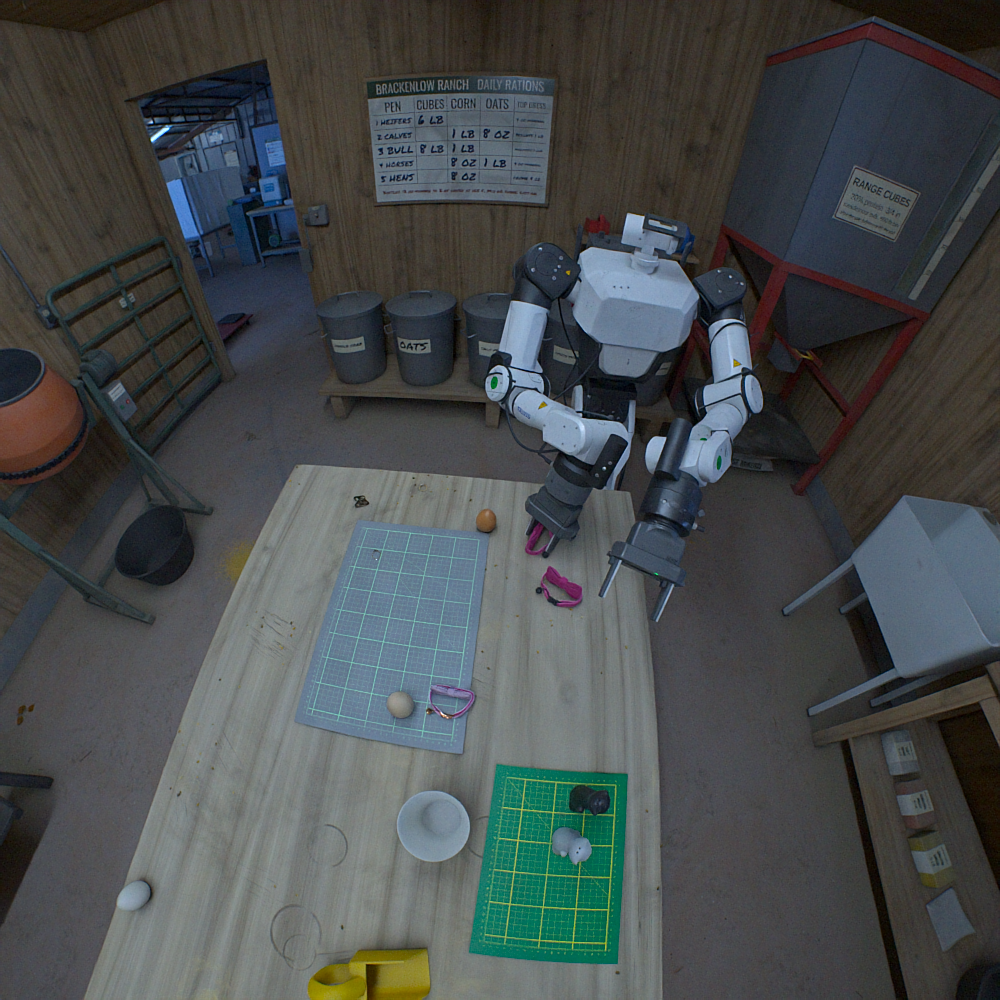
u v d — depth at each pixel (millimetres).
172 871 380
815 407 2074
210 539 1774
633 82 1205
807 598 1441
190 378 2388
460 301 2201
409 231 1878
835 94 737
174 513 1671
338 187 1675
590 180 1596
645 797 516
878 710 1245
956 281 1024
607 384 978
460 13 1045
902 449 1391
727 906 853
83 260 1344
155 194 1588
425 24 1080
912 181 819
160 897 352
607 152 1475
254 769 512
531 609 744
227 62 1131
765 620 1584
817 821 995
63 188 1121
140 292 1769
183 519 1606
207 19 978
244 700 587
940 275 1016
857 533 1675
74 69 949
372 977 330
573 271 742
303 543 819
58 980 542
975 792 786
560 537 758
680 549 541
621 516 899
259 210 4189
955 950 530
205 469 2101
